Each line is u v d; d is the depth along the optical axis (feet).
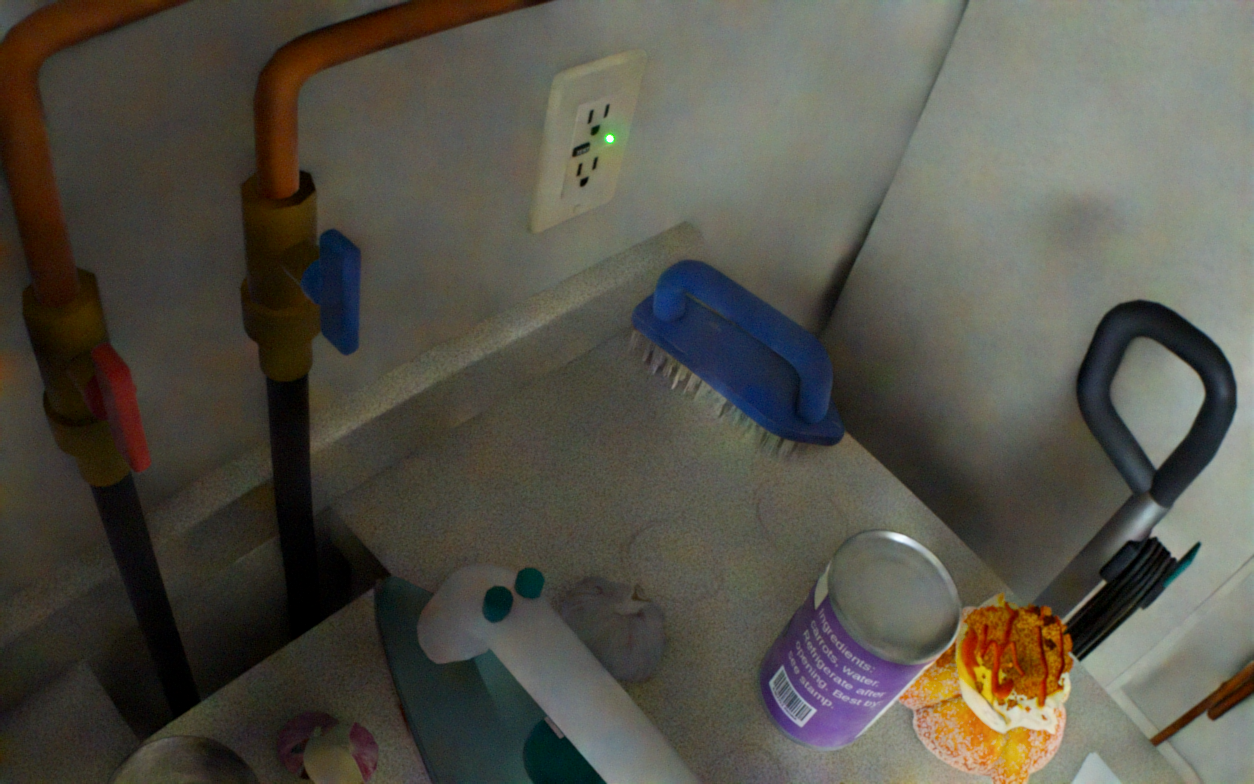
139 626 1.831
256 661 2.446
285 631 2.439
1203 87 1.885
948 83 2.537
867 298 3.290
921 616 1.587
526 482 2.080
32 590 1.622
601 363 2.270
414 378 1.930
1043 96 2.311
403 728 1.789
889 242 3.077
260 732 1.755
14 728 1.699
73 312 1.026
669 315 2.184
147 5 0.809
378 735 1.777
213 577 1.897
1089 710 1.955
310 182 1.166
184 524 1.728
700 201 2.255
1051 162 2.422
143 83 1.080
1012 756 1.774
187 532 1.741
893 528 2.132
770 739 1.850
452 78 1.436
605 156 1.829
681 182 2.132
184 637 2.128
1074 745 1.907
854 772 1.832
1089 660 3.283
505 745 1.534
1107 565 2.375
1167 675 4.776
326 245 1.120
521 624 1.387
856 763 1.841
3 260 1.132
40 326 1.026
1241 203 1.985
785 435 2.096
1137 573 2.282
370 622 1.885
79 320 1.036
